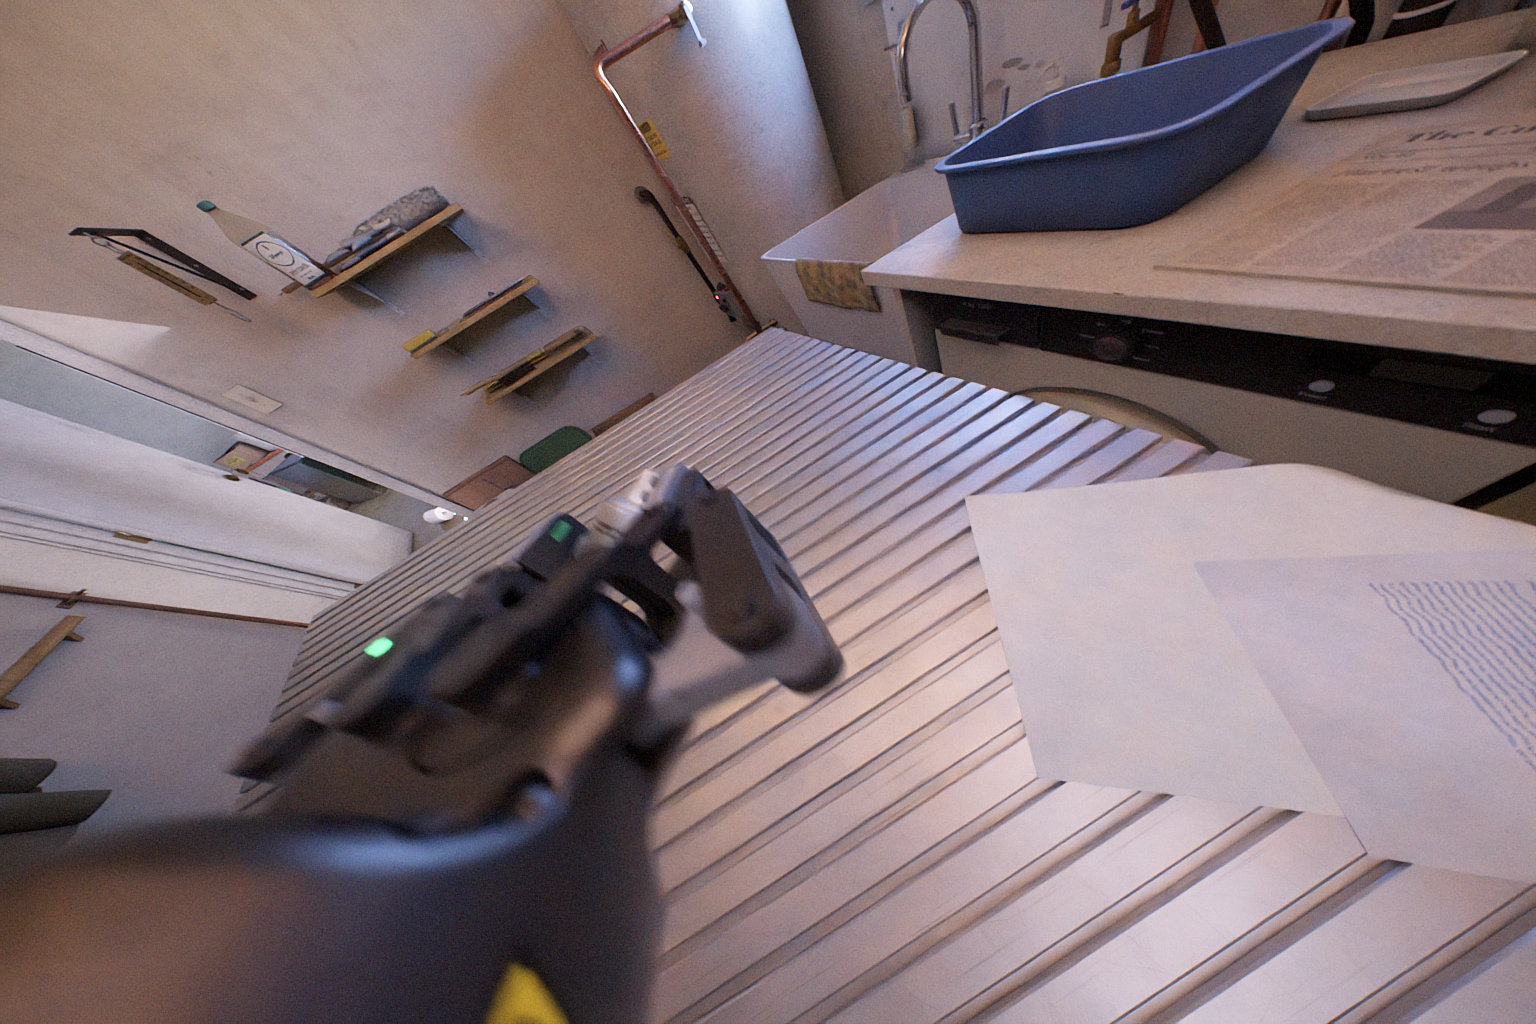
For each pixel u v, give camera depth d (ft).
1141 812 0.826
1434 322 0.949
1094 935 0.771
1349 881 0.704
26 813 3.004
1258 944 0.700
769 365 2.637
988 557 1.270
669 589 0.327
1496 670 0.759
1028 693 1.014
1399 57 1.631
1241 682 0.880
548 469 2.936
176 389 4.350
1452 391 1.152
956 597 1.233
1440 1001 0.595
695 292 5.948
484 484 6.453
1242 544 1.035
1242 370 1.498
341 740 0.259
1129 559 1.114
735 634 0.178
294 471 11.233
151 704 4.346
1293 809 0.750
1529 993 0.575
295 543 6.935
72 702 3.978
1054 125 2.005
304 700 2.291
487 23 3.627
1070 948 0.773
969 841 0.902
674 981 0.935
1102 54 2.533
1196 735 0.857
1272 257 1.227
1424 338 0.980
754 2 3.064
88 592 4.676
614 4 2.978
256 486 7.495
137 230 3.518
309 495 12.614
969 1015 0.770
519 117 4.082
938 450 1.624
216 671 4.946
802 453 1.973
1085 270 1.558
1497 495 1.355
